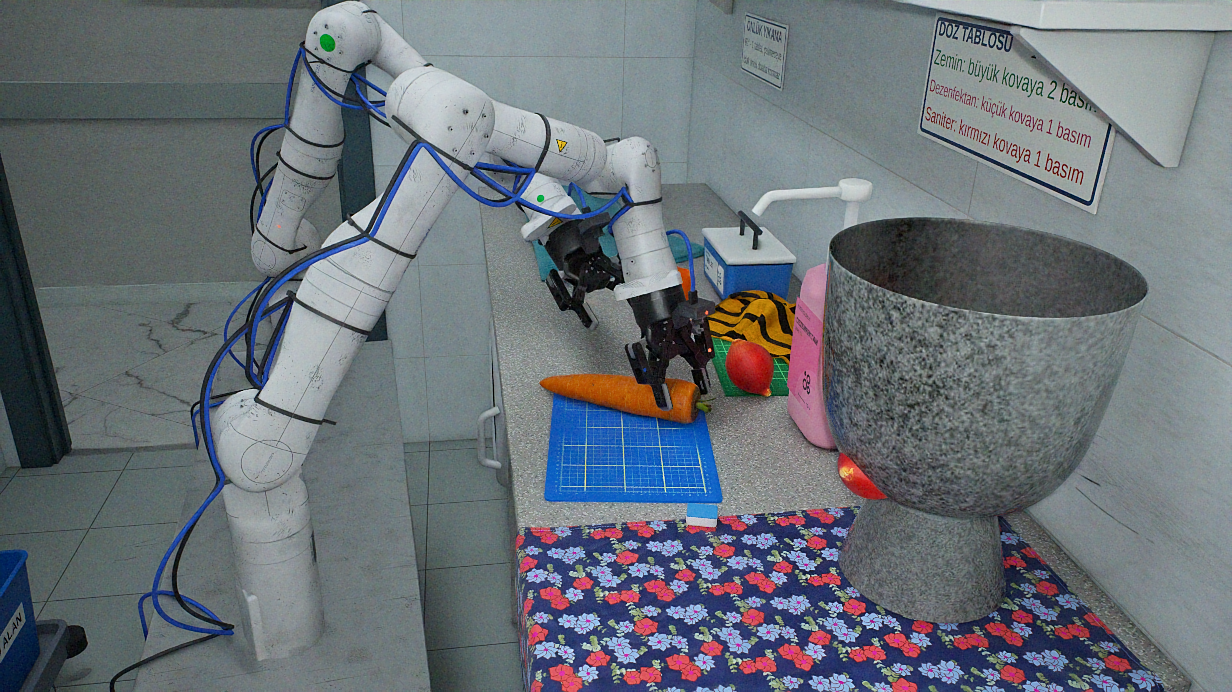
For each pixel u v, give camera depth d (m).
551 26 2.559
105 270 3.915
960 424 0.816
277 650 1.143
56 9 3.495
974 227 1.016
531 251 1.997
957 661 0.911
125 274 3.935
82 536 2.514
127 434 3.004
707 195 2.451
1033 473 0.840
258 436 1.012
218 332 3.746
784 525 1.109
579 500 1.141
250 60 3.678
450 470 2.865
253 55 3.673
